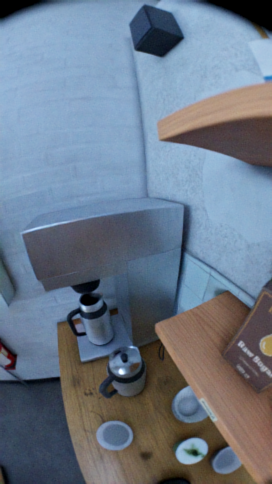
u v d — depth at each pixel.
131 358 0.392
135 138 0.545
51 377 1.140
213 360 0.202
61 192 0.564
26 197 0.521
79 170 0.547
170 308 0.602
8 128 0.355
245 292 0.296
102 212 0.368
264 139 0.069
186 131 0.104
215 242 0.376
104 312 0.592
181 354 0.227
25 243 0.320
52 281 0.389
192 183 0.397
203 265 0.437
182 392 0.376
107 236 0.381
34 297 0.727
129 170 0.608
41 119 0.390
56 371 1.105
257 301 0.139
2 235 0.546
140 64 0.305
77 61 0.266
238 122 0.059
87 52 0.240
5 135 0.365
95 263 0.404
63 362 0.613
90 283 0.486
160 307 0.576
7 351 0.770
